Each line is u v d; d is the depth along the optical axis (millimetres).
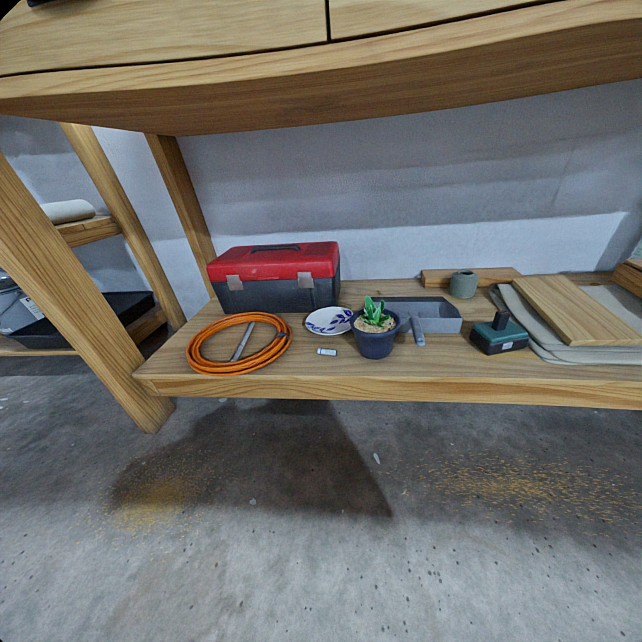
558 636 410
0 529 590
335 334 693
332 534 519
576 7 259
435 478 590
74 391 923
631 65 487
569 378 549
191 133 734
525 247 928
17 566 533
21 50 312
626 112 726
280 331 731
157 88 319
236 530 538
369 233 950
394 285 981
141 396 696
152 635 439
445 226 912
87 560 527
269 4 273
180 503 589
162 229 1010
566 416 699
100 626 454
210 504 581
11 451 748
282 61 293
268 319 802
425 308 817
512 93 597
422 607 436
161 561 511
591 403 583
